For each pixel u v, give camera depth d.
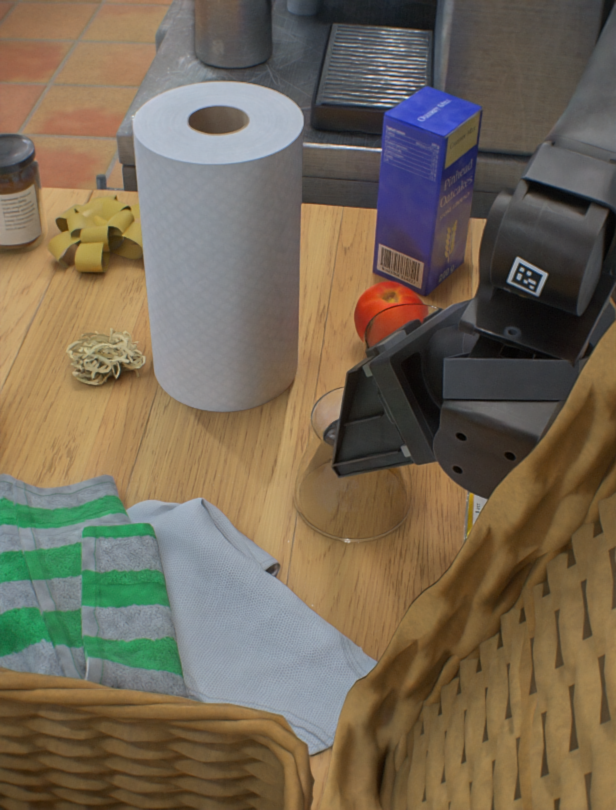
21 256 1.047
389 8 1.397
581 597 0.330
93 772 0.519
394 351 0.671
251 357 0.863
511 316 0.589
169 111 0.789
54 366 0.933
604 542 0.328
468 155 0.953
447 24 1.031
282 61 1.272
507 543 0.356
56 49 3.309
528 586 0.367
